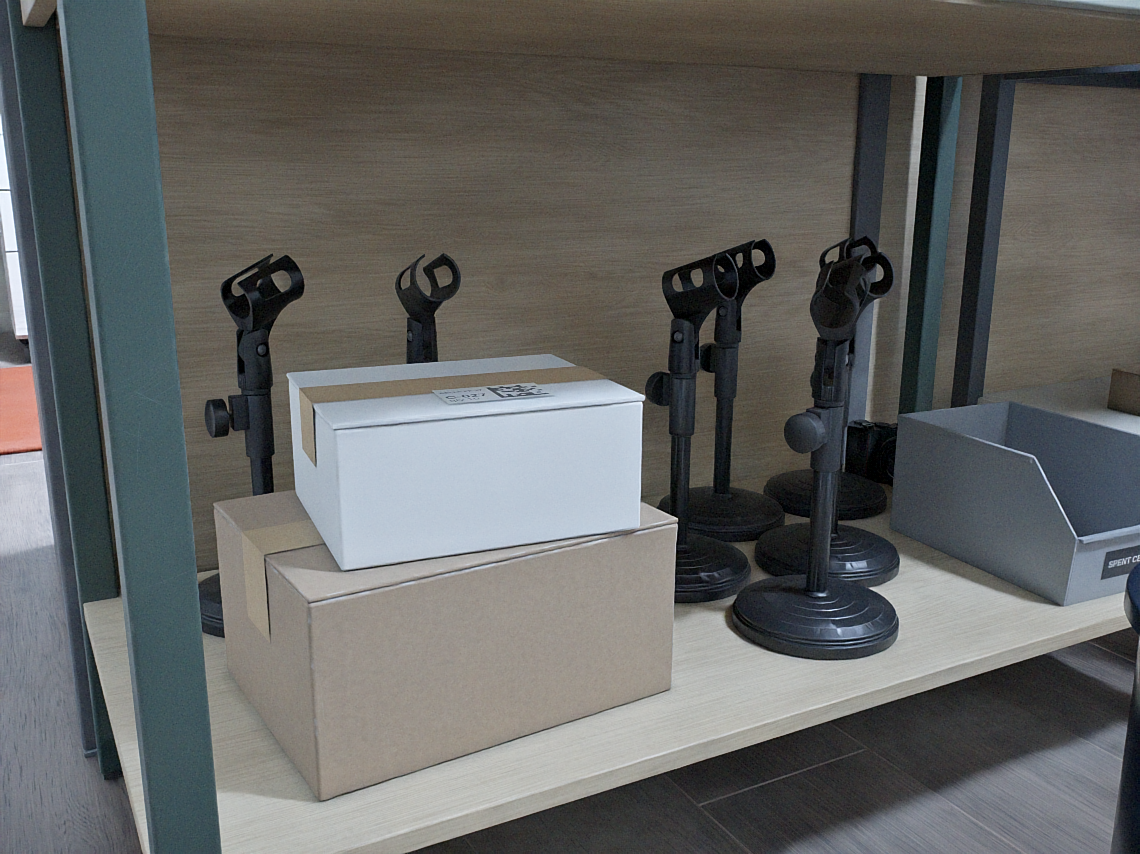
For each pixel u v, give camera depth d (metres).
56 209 0.828
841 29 0.773
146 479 0.460
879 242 1.321
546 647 0.693
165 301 0.447
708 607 0.905
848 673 0.792
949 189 1.273
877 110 1.260
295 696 0.644
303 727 0.638
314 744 0.622
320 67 0.957
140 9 0.419
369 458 0.622
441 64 1.009
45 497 1.718
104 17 0.413
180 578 0.477
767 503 1.102
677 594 0.910
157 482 0.463
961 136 1.346
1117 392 1.312
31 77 0.800
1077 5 0.670
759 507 1.086
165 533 0.469
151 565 0.469
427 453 0.636
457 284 0.875
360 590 0.612
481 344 1.095
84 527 0.891
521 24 0.757
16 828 0.883
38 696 1.095
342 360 1.028
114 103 0.422
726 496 1.100
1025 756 0.999
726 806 0.920
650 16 0.707
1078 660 1.190
